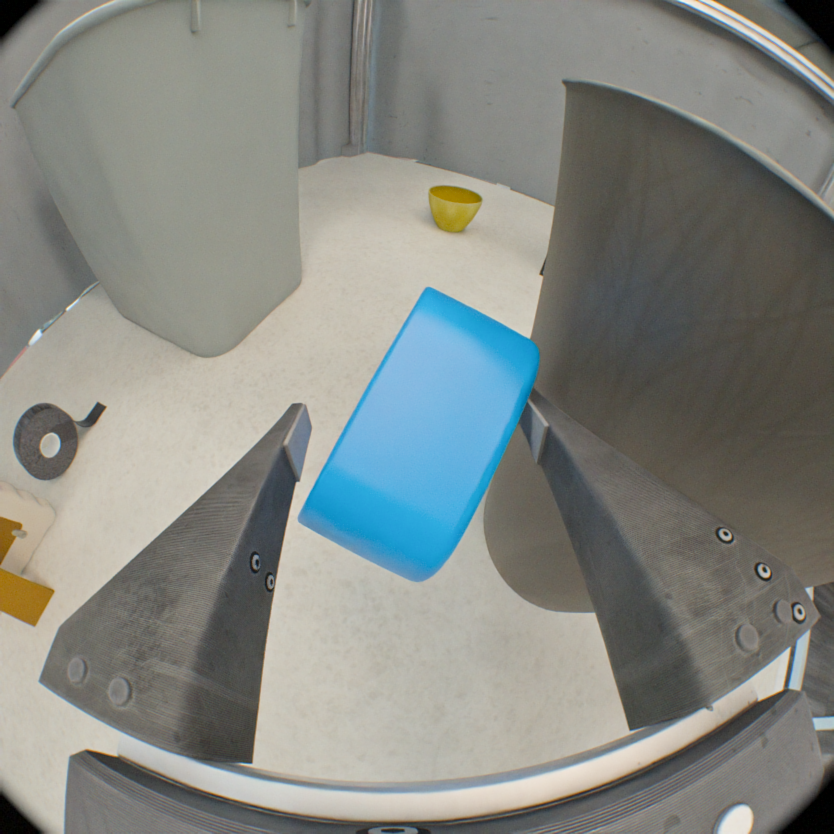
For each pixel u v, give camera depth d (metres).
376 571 0.261
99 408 0.310
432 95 0.667
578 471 0.067
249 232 0.296
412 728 0.190
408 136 0.798
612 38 0.340
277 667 0.207
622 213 0.061
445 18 0.461
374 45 0.583
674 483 0.077
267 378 0.357
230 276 0.306
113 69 0.084
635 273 0.064
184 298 0.281
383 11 0.482
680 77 0.330
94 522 0.240
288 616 0.232
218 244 0.266
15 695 0.103
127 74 0.093
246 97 0.182
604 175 0.061
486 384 0.085
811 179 0.266
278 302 0.418
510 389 0.085
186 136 0.164
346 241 0.528
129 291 0.305
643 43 0.312
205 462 0.295
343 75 0.635
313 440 0.321
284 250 0.369
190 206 0.213
